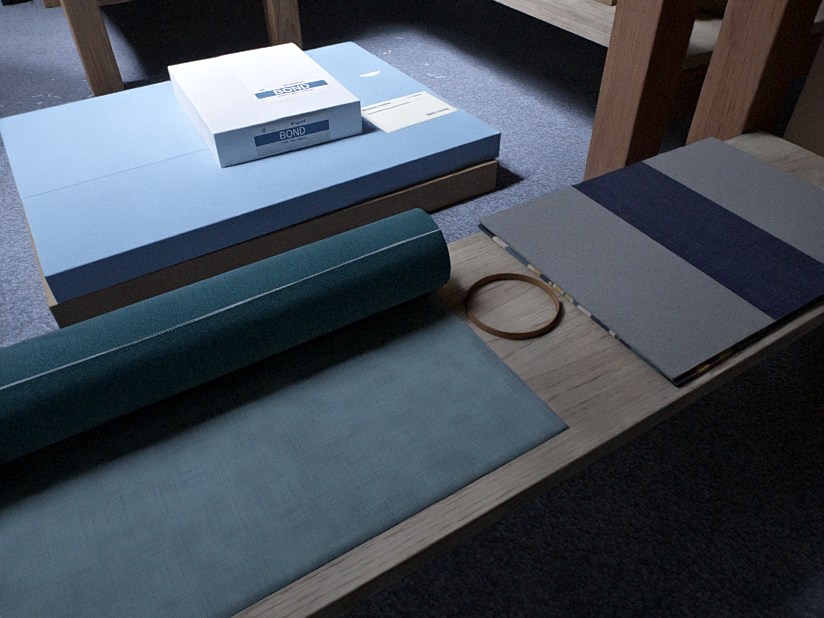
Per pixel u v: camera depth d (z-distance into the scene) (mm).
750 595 511
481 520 351
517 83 1304
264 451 379
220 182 832
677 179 605
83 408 357
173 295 390
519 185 997
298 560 328
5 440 342
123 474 367
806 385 681
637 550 541
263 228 805
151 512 348
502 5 1710
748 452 616
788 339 463
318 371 428
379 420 396
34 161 879
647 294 477
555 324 462
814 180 616
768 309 464
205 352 383
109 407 366
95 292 728
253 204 791
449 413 400
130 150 901
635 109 803
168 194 810
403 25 1586
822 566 528
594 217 556
